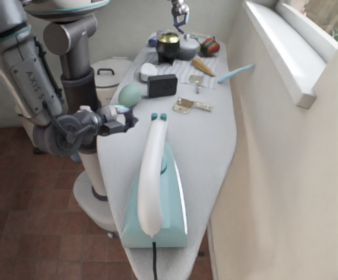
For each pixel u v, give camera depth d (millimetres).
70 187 977
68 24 261
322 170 334
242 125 708
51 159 970
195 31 983
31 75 116
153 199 247
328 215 321
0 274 524
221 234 970
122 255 976
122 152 387
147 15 790
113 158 371
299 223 392
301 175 387
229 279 859
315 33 541
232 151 524
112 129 264
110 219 822
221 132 542
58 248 792
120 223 320
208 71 652
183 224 328
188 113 529
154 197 249
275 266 477
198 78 619
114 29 773
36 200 815
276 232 473
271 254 495
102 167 351
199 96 585
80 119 214
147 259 315
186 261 345
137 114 454
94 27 349
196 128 513
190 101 534
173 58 588
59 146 182
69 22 263
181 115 515
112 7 661
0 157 739
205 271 1154
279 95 466
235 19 985
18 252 638
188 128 502
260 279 556
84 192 806
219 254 1023
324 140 329
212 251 1137
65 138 185
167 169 337
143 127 443
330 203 317
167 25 889
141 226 263
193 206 405
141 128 439
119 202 337
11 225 664
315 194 350
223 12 926
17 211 716
